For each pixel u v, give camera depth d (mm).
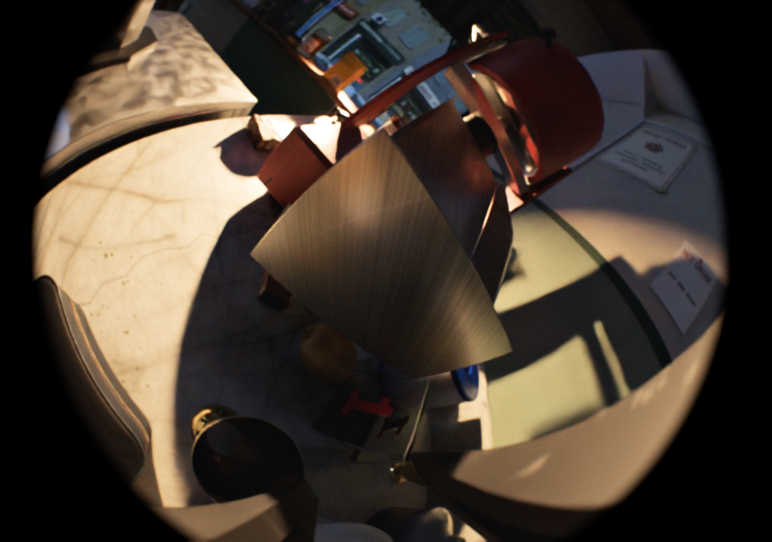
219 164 165
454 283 86
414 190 65
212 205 145
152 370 51
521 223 473
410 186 65
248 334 130
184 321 89
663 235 111
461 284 86
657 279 104
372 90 9341
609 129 357
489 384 256
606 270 214
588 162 390
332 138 211
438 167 190
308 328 183
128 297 55
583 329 197
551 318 258
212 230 138
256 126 213
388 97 262
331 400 154
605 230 253
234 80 196
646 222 160
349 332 119
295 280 98
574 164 424
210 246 132
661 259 107
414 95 10427
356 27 6975
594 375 136
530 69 143
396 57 7960
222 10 279
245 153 205
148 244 81
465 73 215
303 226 79
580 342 189
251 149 216
